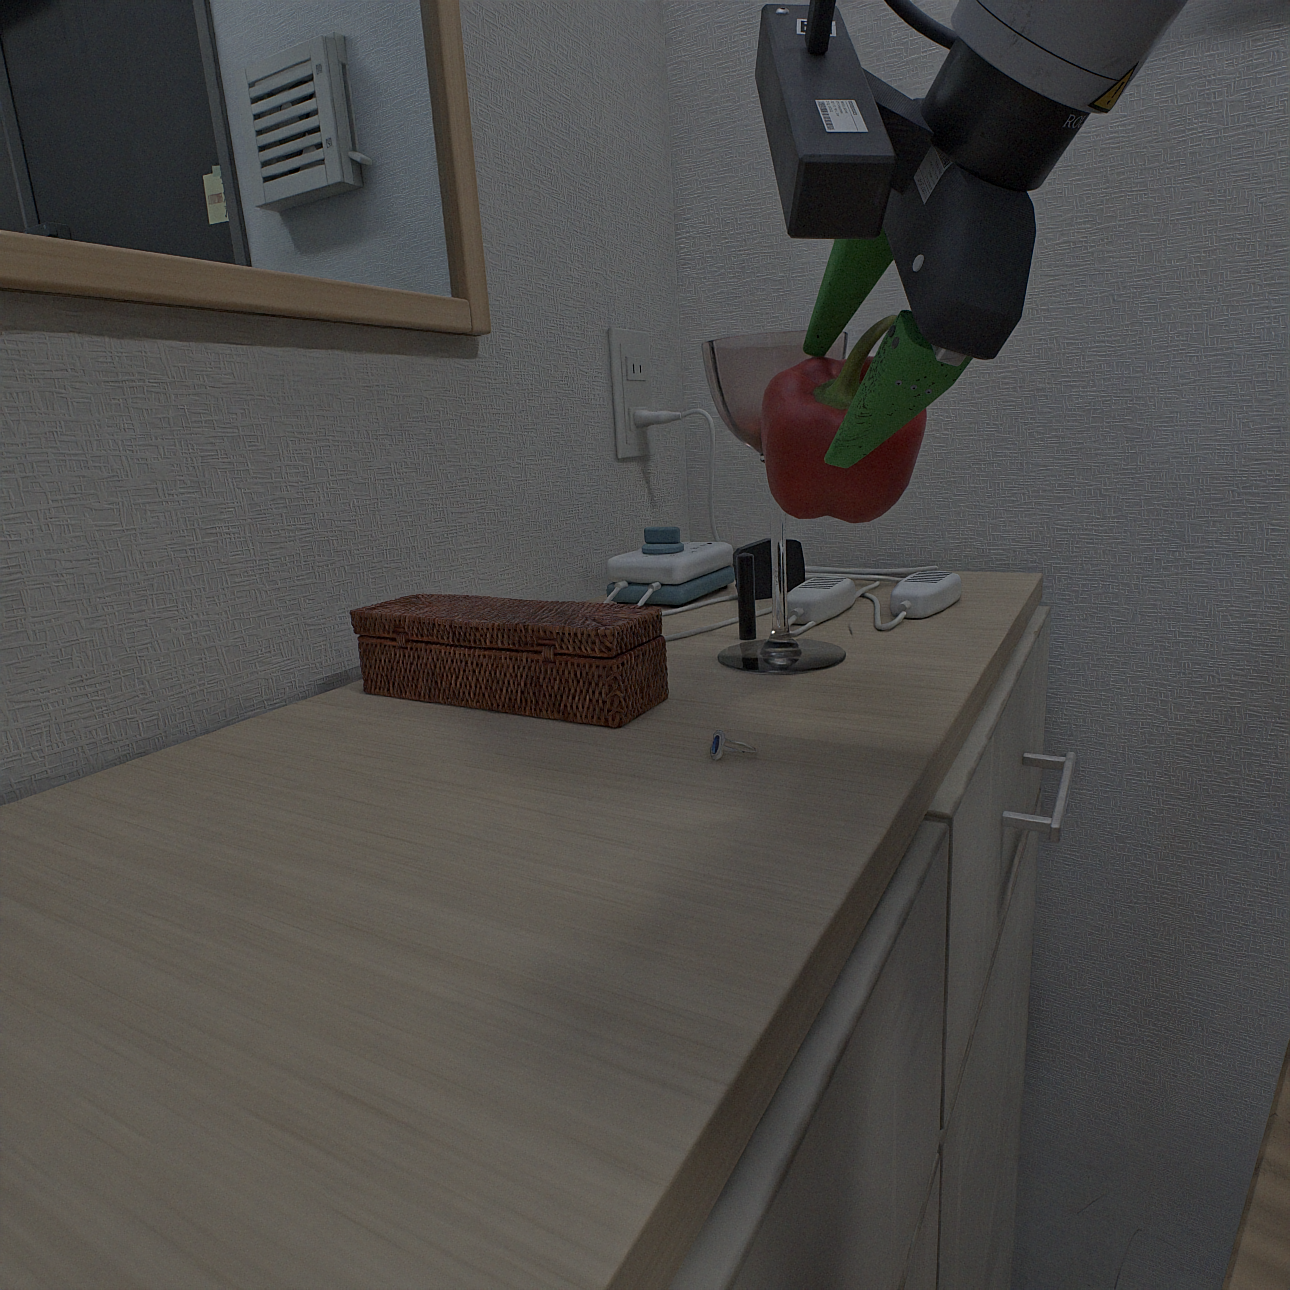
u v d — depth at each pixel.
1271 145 0.627
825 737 0.391
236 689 0.478
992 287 0.284
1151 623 0.744
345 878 0.288
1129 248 0.686
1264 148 0.630
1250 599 0.703
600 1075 0.192
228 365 0.460
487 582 0.658
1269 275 0.646
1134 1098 0.854
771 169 0.809
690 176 0.850
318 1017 0.218
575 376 0.740
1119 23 0.248
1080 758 0.801
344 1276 0.149
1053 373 0.734
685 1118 0.179
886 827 0.302
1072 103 0.266
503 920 0.257
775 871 0.276
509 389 0.664
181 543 0.444
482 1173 0.168
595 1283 0.145
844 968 0.268
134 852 0.317
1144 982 0.822
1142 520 0.728
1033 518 0.770
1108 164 0.679
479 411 0.636
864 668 0.496
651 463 0.865
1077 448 0.739
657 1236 0.160
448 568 0.619
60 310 0.387
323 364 0.513
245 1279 0.149
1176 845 0.777
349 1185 0.167
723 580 0.751
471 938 0.249
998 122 0.277
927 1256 0.391
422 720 0.451
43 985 0.238
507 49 0.634
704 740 0.397
